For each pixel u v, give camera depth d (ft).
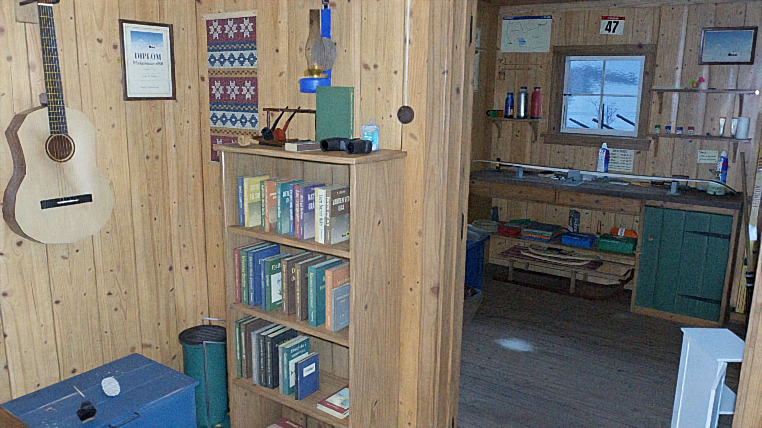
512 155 16.708
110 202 7.130
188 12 8.232
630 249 13.831
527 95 15.805
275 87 7.684
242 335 7.480
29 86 6.643
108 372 7.473
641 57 14.633
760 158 12.855
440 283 6.709
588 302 14.408
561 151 15.893
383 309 6.687
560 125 16.019
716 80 13.550
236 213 7.310
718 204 12.308
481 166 16.715
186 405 7.277
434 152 6.426
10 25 6.392
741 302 13.235
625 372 10.816
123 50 7.450
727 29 13.215
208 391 8.134
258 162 7.501
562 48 15.395
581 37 15.136
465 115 6.608
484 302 14.315
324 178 7.332
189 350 8.017
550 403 9.712
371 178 6.165
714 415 7.102
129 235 7.937
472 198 16.123
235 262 7.338
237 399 7.734
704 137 13.327
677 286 13.046
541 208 16.465
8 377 6.862
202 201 8.867
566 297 14.739
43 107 6.431
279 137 6.918
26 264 6.870
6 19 6.350
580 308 14.003
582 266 14.823
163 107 8.113
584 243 14.402
